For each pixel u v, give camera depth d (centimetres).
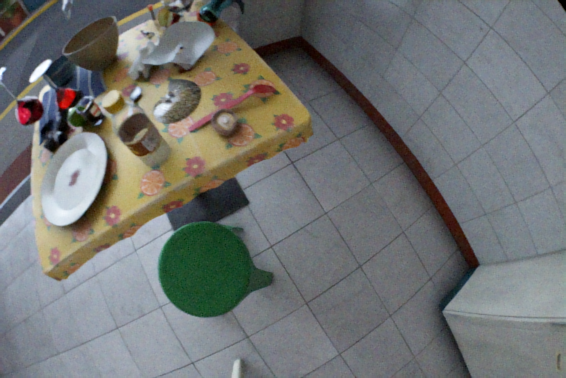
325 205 117.0
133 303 95.9
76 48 42.2
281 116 43.7
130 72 44.4
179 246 64.2
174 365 87.2
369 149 129.0
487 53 50.6
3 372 54.8
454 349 91.1
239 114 43.6
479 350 66.4
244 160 43.2
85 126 42.3
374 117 132.9
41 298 88.2
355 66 121.6
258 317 98.2
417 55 80.8
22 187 111.3
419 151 112.7
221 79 46.7
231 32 53.2
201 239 65.2
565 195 40.2
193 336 93.2
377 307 100.8
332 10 106.5
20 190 110.4
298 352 93.2
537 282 47.8
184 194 40.9
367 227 114.0
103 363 81.9
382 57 99.8
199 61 48.8
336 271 106.5
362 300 102.0
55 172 37.2
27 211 105.7
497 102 57.6
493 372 57.3
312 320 98.5
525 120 49.0
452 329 84.8
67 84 47.6
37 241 32.7
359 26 98.9
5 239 96.2
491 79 55.1
